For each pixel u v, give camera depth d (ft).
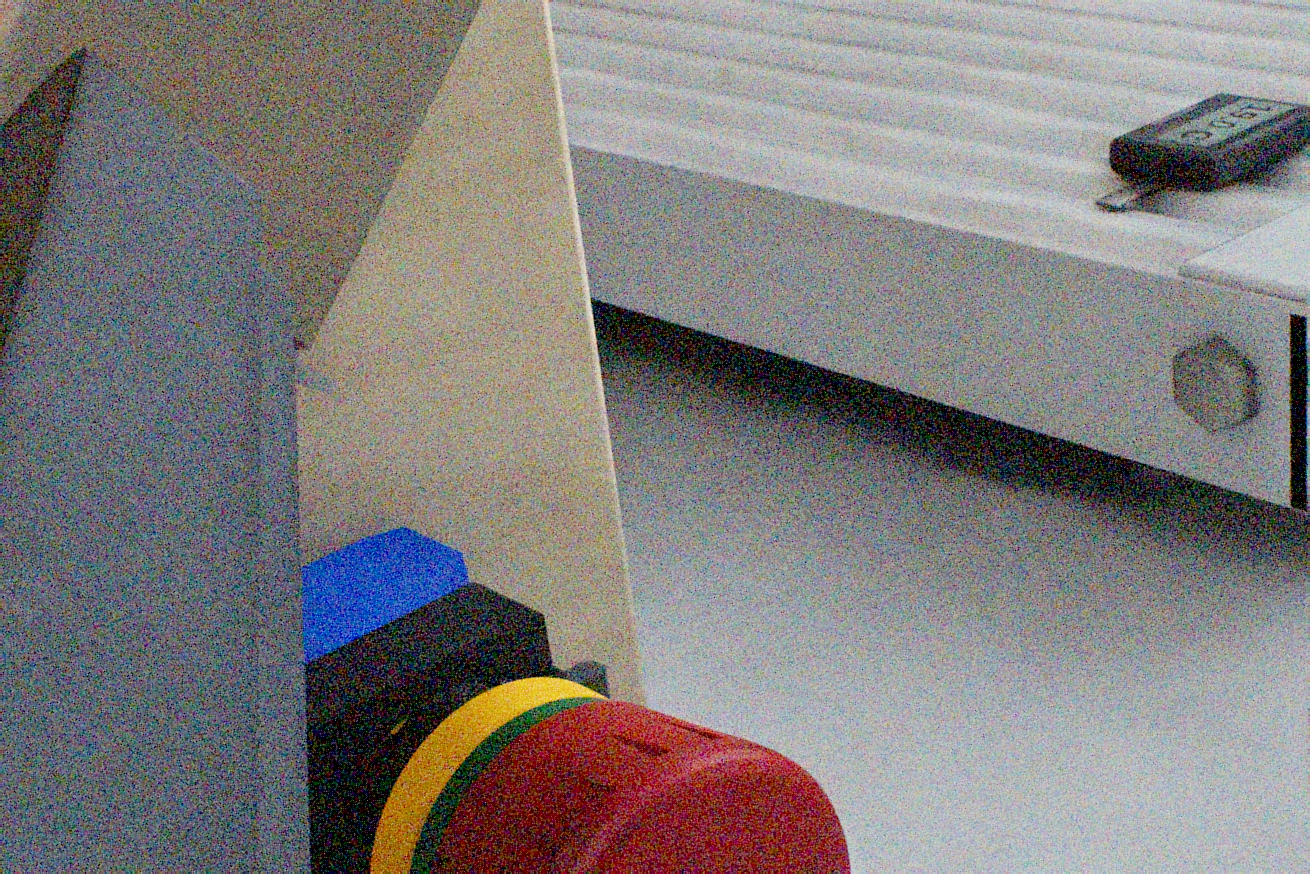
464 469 0.929
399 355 0.894
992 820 1.901
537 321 0.932
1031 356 2.214
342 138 0.738
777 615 2.268
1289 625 2.113
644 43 3.010
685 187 2.538
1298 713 1.980
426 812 0.734
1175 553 2.266
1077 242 2.170
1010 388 2.253
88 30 0.675
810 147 2.505
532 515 0.958
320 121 0.732
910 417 2.646
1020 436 2.558
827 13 3.016
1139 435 2.141
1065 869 1.826
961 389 2.309
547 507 0.961
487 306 0.914
